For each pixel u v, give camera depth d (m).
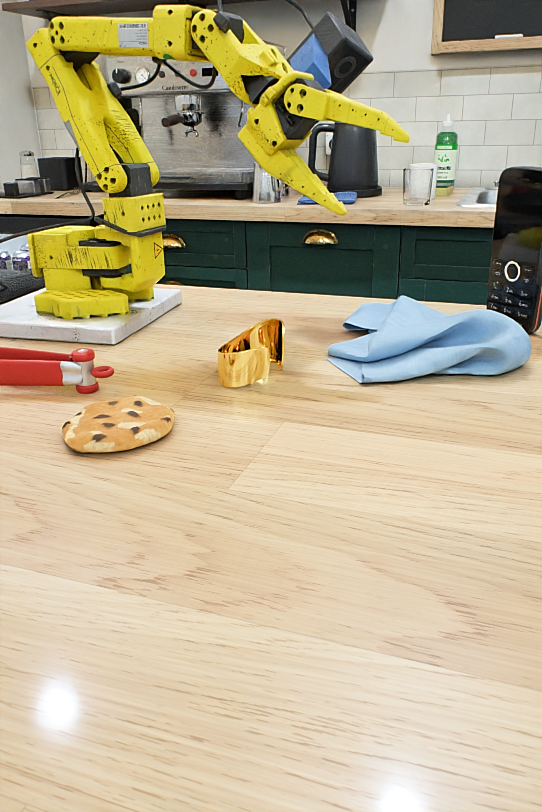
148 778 0.197
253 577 0.283
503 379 0.489
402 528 0.314
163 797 0.191
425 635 0.249
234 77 0.494
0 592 0.277
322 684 0.228
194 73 1.941
